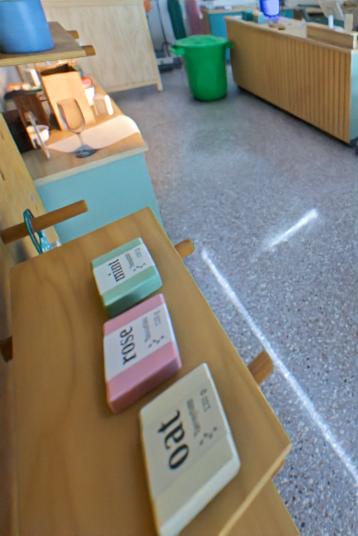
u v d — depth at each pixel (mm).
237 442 272
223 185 2184
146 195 1262
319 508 884
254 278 1535
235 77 3904
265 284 1508
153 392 301
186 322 361
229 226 1838
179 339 345
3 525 236
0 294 394
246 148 2649
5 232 484
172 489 229
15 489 269
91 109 1463
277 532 366
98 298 383
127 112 3194
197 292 395
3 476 259
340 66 2480
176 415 267
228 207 1984
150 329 329
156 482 232
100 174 1116
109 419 282
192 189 2130
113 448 265
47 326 351
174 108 3333
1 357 334
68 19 2978
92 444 267
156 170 2310
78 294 387
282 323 1344
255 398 300
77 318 361
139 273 388
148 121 3030
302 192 2150
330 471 951
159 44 4619
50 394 296
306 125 3096
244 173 2323
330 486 923
